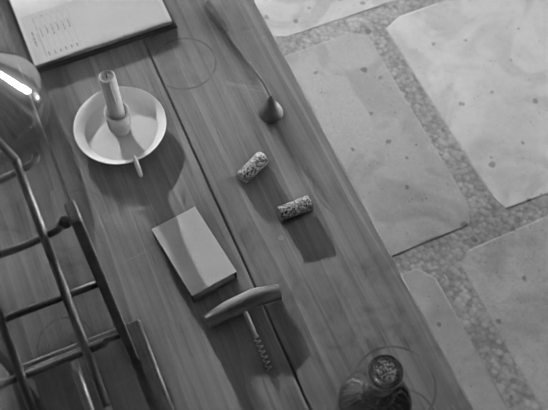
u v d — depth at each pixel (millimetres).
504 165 2193
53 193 1241
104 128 1286
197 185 1248
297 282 1180
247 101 1313
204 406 1104
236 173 1257
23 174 823
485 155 2206
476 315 2015
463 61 2338
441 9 2418
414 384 1117
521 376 1950
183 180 1251
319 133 1288
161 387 1092
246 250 1202
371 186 2166
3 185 1247
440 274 2061
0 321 798
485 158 2202
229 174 1256
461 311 2019
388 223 2119
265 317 1158
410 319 1157
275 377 1121
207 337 1145
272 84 1327
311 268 1190
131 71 1337
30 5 1374
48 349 1137
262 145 1278
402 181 2172
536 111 2267
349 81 2308
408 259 2078
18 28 1370
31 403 791
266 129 1291
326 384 1117
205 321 1143
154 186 1247
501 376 1950
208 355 1134
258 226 1218
